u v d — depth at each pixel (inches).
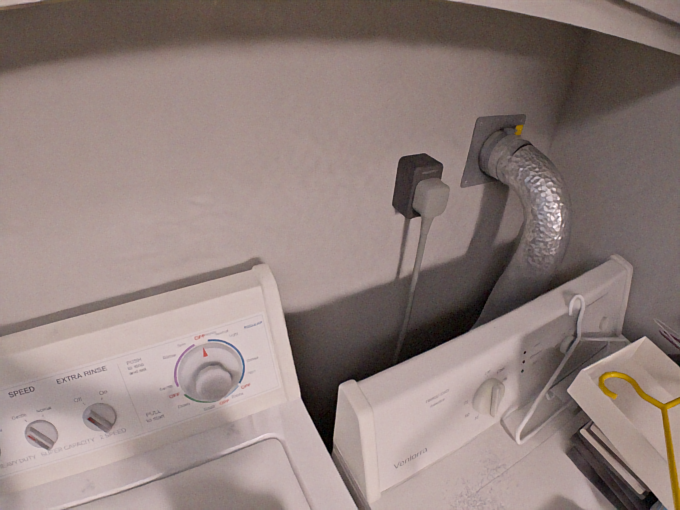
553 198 26.89
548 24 26.85
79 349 19.13
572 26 28.19
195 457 21.77
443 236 36.05
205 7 16.38
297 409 25.12
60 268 20.05
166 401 21.81
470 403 22.32
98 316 20.25
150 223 21.43
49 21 13.47
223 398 23.46
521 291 31.24
